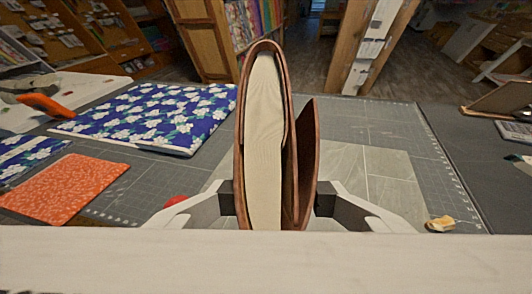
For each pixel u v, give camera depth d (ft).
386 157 1.805
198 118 2.206
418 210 1.381
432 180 1.591
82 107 2.825
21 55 5.945
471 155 1.797
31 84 2.751
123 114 2.615
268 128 0.316
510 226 1.278
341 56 6.755
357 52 5.628
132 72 10.387
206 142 2.084
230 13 6.065
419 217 1.340
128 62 10.055
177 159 1.891
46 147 2.034
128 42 10.436
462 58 10.509
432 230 1.268
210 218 0.256
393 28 5.607
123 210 1.470
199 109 2.369
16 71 6.450
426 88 8.412
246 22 7.139
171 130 2.041
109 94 3.152
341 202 0.247
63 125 2.448
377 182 1.585
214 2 5.145
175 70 11.421
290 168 0.291
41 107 2.273
